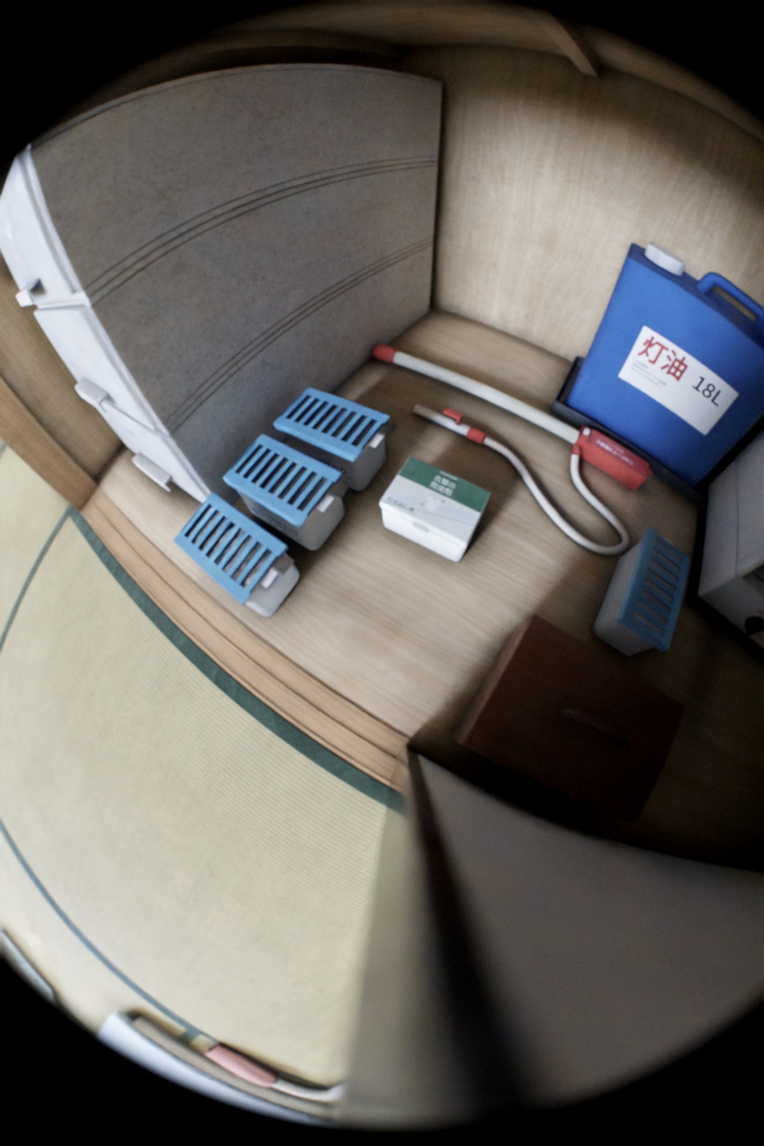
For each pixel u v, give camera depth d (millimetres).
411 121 296
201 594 552
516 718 395
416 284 722
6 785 337
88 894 285
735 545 466
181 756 451
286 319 475
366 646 531
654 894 120
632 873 174
